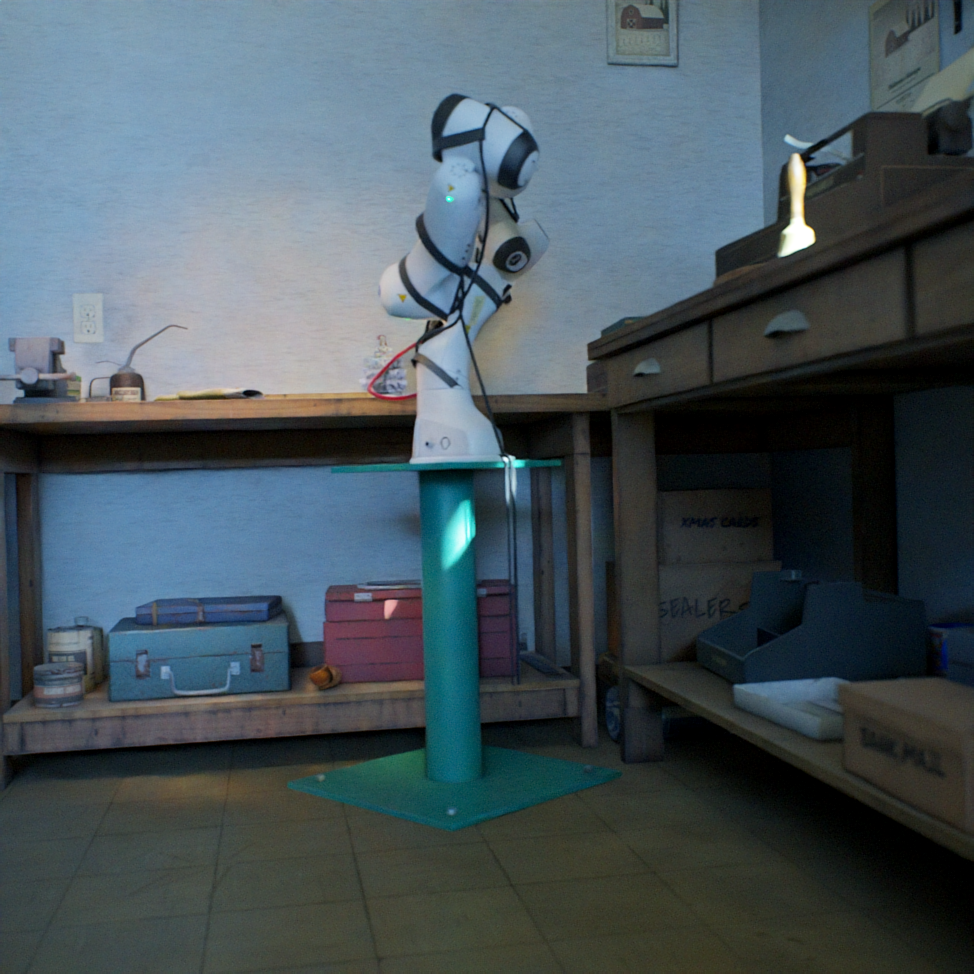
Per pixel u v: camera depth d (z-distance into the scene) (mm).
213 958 1582
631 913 1697
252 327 3114
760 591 2521
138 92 3063
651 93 3303
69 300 3034
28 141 3016
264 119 3118
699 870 1872
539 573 3121
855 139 1931
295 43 3132
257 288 3116
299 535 3136
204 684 2659
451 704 2408
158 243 3072
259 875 1915
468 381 2442
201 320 3091
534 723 3034
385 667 2780
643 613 2580
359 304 3162
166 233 3075
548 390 3253
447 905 1752
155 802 2383
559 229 3258
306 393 2952
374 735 2951
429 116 3195
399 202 3181
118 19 3054
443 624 2408
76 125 3036
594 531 3276
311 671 2697
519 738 2865
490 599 2797
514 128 2201
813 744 1778
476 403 2629
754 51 3356
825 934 1598
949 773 1347
